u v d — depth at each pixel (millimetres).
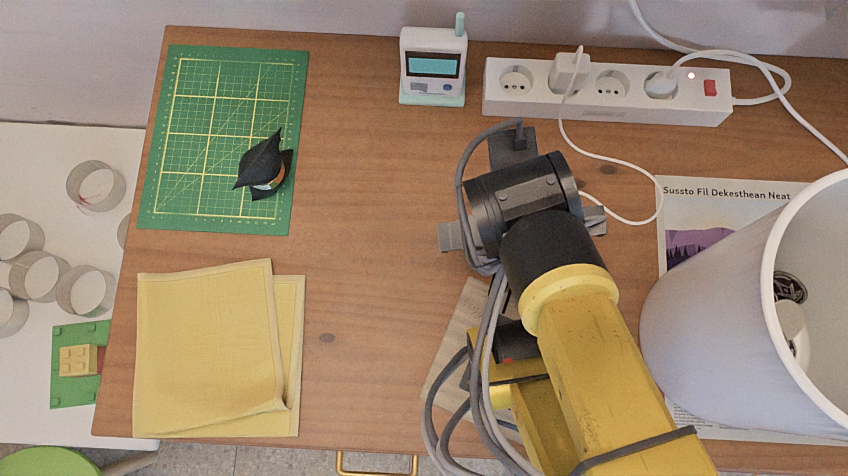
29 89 970
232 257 696
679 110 702
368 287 688
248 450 1399
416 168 724
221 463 1391
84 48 840
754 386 461
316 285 688
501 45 767
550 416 430
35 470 1122
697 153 731
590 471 271
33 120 1087
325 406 655
